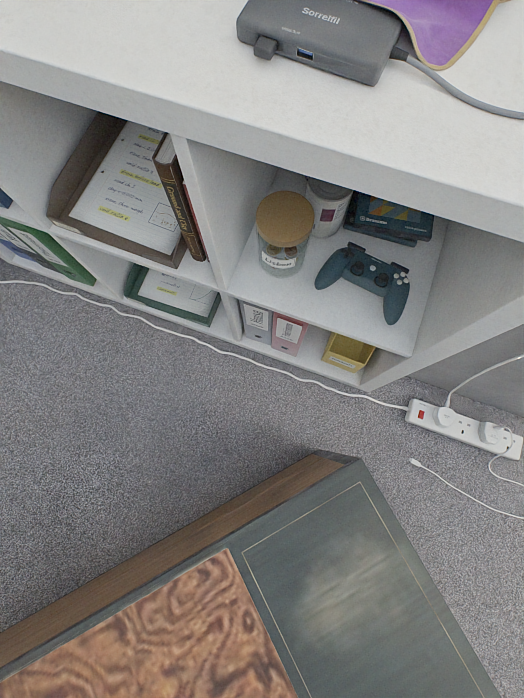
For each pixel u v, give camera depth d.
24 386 0.998
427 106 0.274
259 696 0.454
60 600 0.817
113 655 0.466
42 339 1.031
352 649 0.466
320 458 0.753
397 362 0.684
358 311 0.632
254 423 0.971
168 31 0.294
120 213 0.673
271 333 0.870
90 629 0.473
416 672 0.460
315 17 0.273
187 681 0.458
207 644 0.468
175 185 0.458
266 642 0.468
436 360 0.586
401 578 0.486
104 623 0.474
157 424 0.972
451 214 0.284
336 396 0.988
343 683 0.457
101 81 0.284
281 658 0.464
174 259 0.623
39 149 0.595
